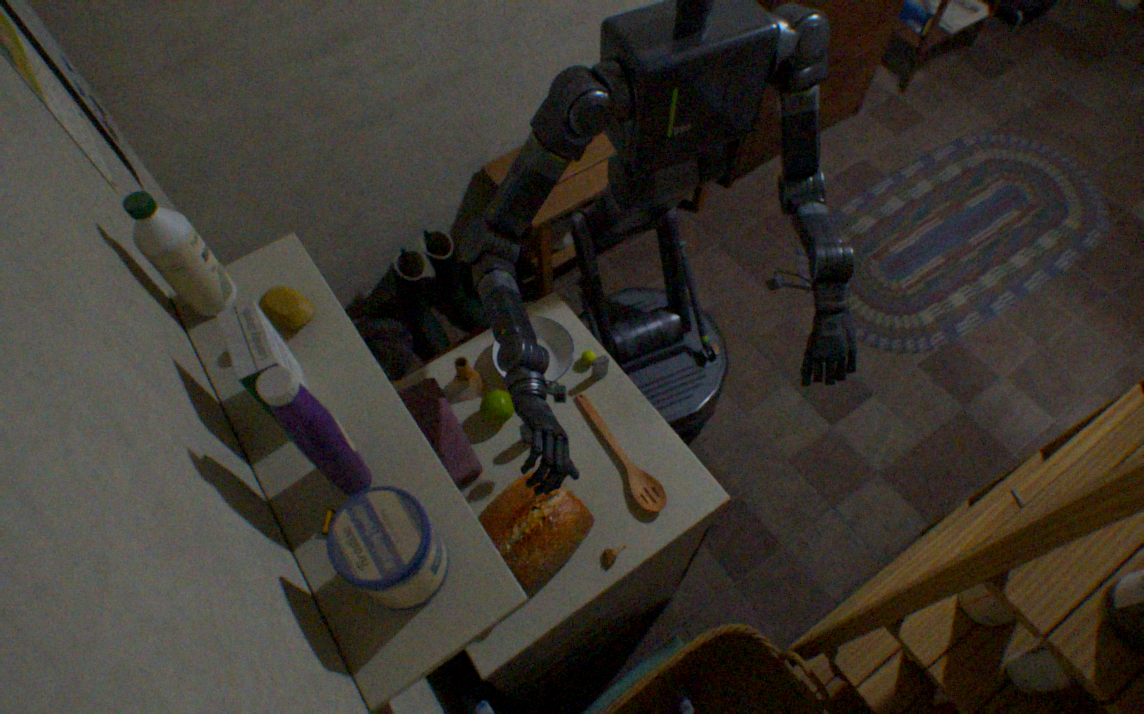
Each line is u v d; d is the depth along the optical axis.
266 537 0.731
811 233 1.320
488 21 1.951
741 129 1.372
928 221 2.713
